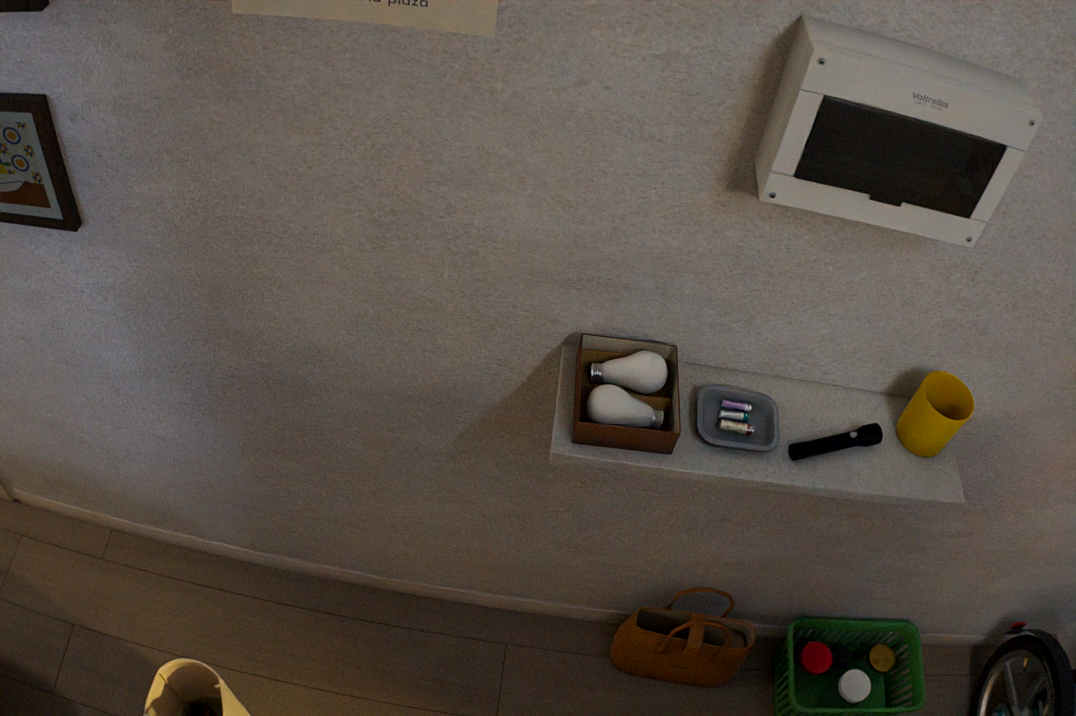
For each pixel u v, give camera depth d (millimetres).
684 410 1180
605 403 1100
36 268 1237
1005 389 1209
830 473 1136
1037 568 1657
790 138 840
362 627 1900
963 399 1144
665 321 1182
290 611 1899
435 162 1015
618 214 1047
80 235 1169
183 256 1183
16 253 1214
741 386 1220
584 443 1122
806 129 828
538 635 1940
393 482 1590
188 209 1110
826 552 1642
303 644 1850
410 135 987
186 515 1834
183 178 1068
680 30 845
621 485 1512
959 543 1584
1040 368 1163
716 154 961
